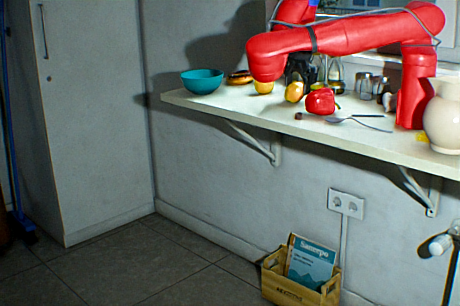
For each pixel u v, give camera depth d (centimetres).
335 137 125.4
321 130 130.4
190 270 231.1
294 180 202.6
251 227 230.8
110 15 237.3
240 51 205.1
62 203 243.3
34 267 235.9
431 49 123.7
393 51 164.9
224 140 228.2
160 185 279.5
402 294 176.7
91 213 256.6
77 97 235.9
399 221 170.0
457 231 150.2
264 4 188.5
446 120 106.0
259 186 219.2
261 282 219.7
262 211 222.2
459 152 109.5
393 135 124.5
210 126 232.8
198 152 245.1
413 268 170.3
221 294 212.7
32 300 210.5
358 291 192.5
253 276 224.4
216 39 213.7
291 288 195.1
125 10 242.3
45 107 225.5
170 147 261.8
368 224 180.5
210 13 212.0
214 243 253.4
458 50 147.5
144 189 277.4
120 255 245.4
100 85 243.1
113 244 255.6
